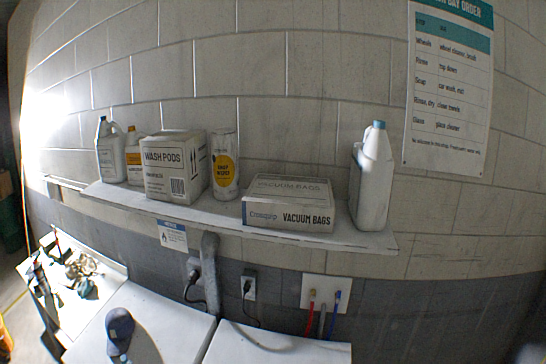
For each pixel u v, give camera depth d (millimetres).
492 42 552
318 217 709
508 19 489
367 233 705
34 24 1161
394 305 978
